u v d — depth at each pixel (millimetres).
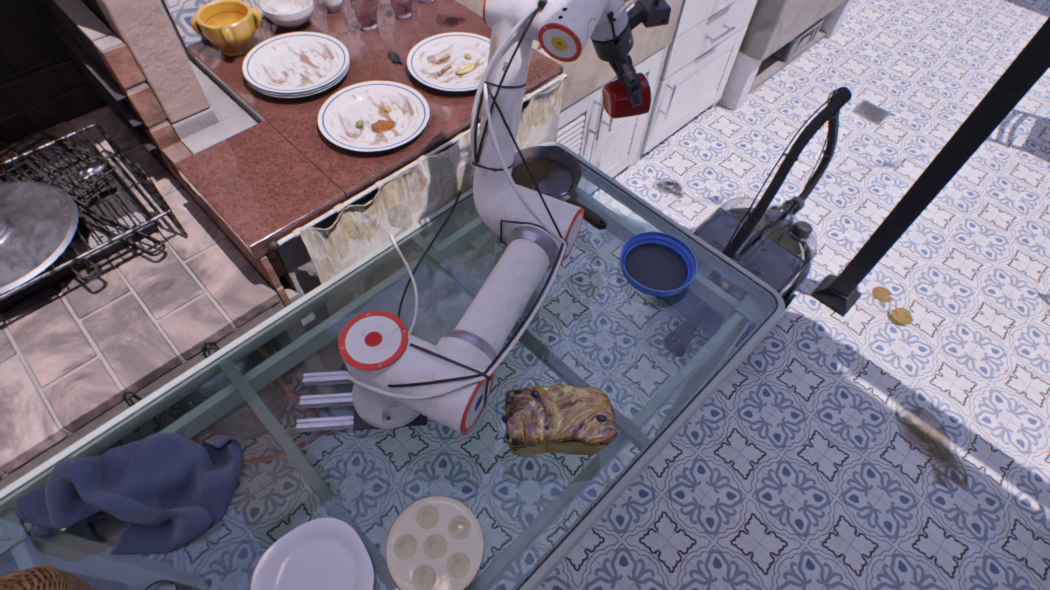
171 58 1268
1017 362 2178
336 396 1151
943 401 2074
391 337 982
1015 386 2119
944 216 2608
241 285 1297
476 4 2011
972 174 2777
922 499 1869
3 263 1167
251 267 1326
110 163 1504
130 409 1140
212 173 1271
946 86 3184
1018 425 2030
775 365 2136
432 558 982
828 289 2282
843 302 2257
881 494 1874
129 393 1150
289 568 983
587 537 1768
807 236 2003
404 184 1341
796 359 2154
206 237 1372
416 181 1362
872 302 2317
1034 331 2263
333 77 1426
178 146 1376
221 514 1031
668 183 2669
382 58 1538
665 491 1856
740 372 2115
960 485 1899
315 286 1441
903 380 2118
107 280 1292
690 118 2824
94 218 1390
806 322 2251
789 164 1539
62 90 1548
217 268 1321
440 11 1681
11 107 1490
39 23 1427
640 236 1417
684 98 2638
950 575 1740
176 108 1342
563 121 1999
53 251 1194
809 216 2580
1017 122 3020
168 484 1017
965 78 3234
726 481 1882
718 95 2903
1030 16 3647
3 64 1425
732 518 1815
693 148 2817
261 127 1364
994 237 2544
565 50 979
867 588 1712
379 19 1646
